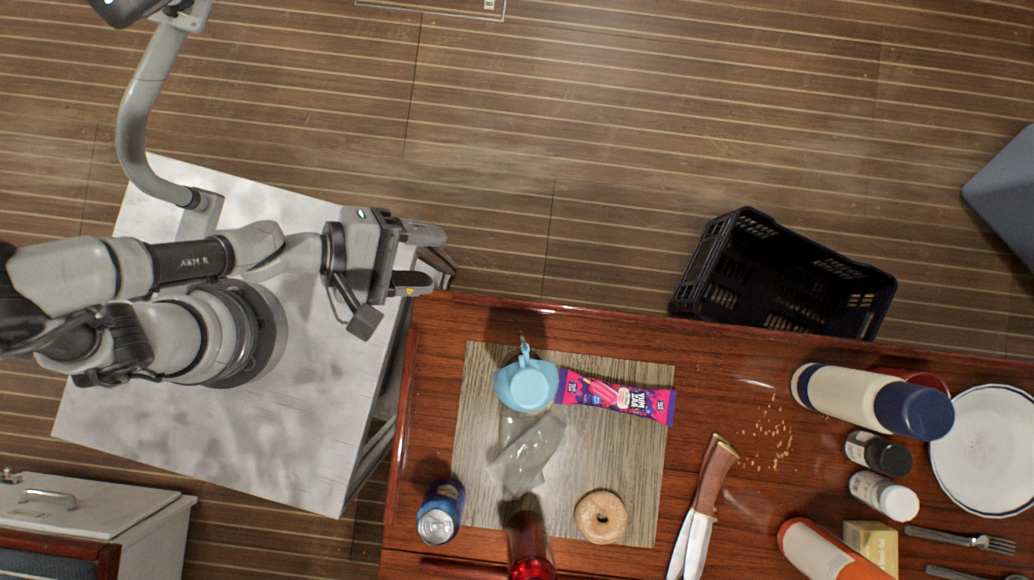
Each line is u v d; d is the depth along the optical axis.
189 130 1.609
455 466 0.834
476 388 0.840
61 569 1.142
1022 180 1.388
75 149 1.607
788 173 1.604
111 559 1.188
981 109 1.612
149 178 0.563
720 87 1.615
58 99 1.614
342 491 0.811
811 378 0.791
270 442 0.814
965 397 0.830
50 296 0.322
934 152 1.607
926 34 1.622
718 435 0.831
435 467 0.837
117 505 1.383
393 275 0.567
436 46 1.620
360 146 1.607
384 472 1.566
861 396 0.677
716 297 1.571
